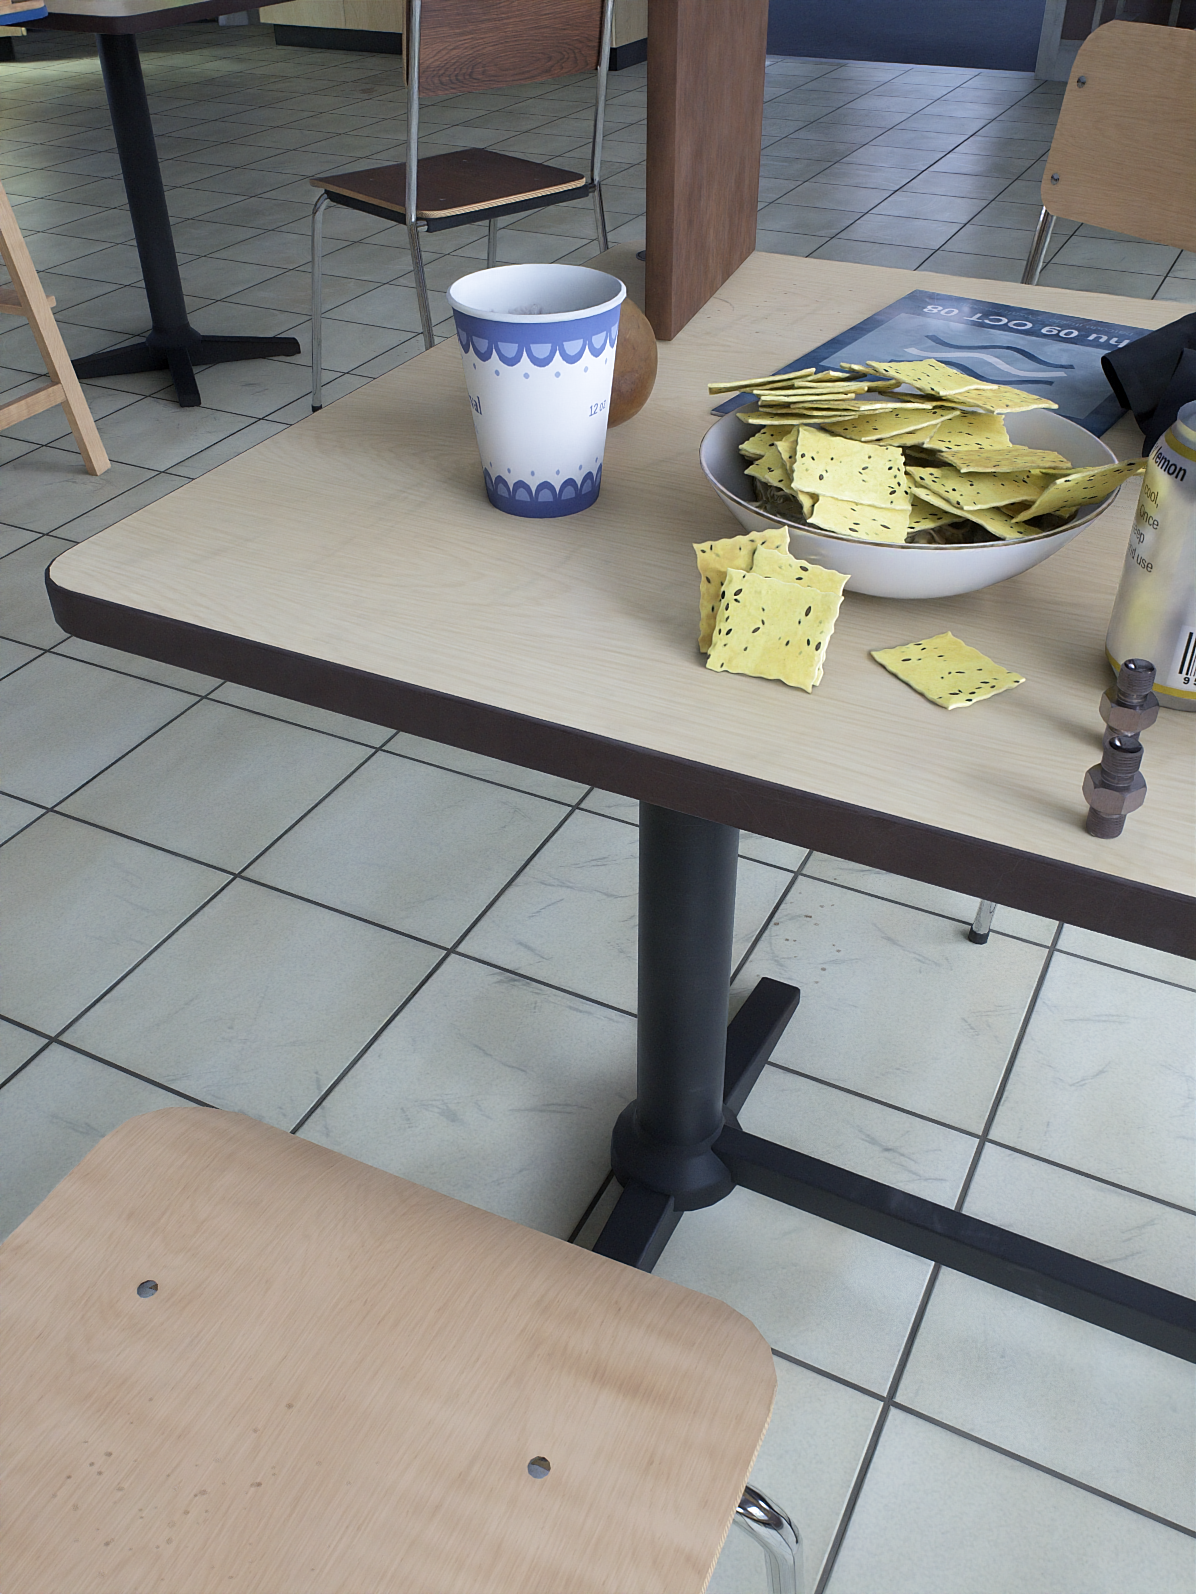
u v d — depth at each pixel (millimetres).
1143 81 1524
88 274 3702
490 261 2962
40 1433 638
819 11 7584
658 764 562
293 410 2894
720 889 1047
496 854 1697
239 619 652
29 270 2395
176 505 755
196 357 3091
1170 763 550
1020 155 4725
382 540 718
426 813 1766
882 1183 1186
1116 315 1000
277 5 6627
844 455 623
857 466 620
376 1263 709
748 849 1700
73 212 4232
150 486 2590
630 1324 682
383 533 725
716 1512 605
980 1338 1167
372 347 3209
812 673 593
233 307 3460
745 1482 618
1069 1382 1135
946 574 602
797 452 621
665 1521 602
